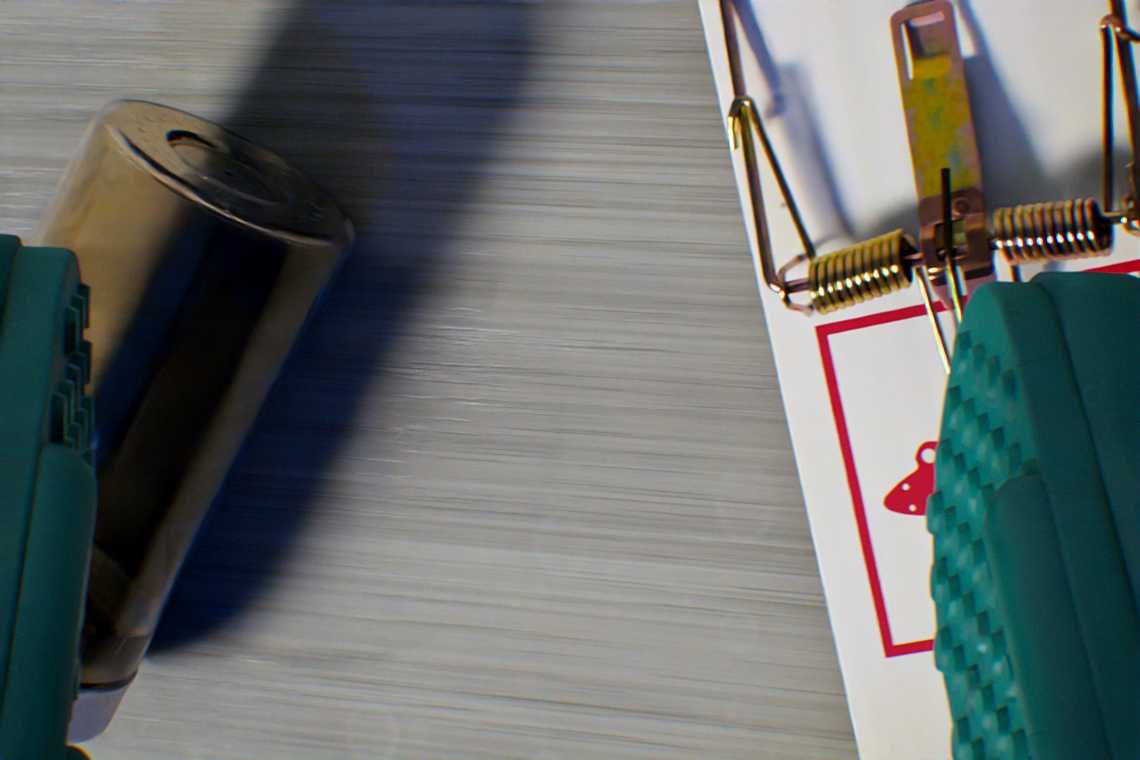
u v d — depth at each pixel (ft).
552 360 1.249
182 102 1.299
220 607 1.313
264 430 1.298
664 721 1.245
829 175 1.178
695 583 1.235
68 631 0.566
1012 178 1.153
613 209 1.234
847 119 1.174
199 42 1.293
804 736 1.224
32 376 0.614
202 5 1.292
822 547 1.192
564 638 1.257
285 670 1.304
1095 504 0.604
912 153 1.154
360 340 1.279
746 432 1.222
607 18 1.228
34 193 1.328
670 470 1.234
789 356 1.190
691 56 1.217
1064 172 1.146
